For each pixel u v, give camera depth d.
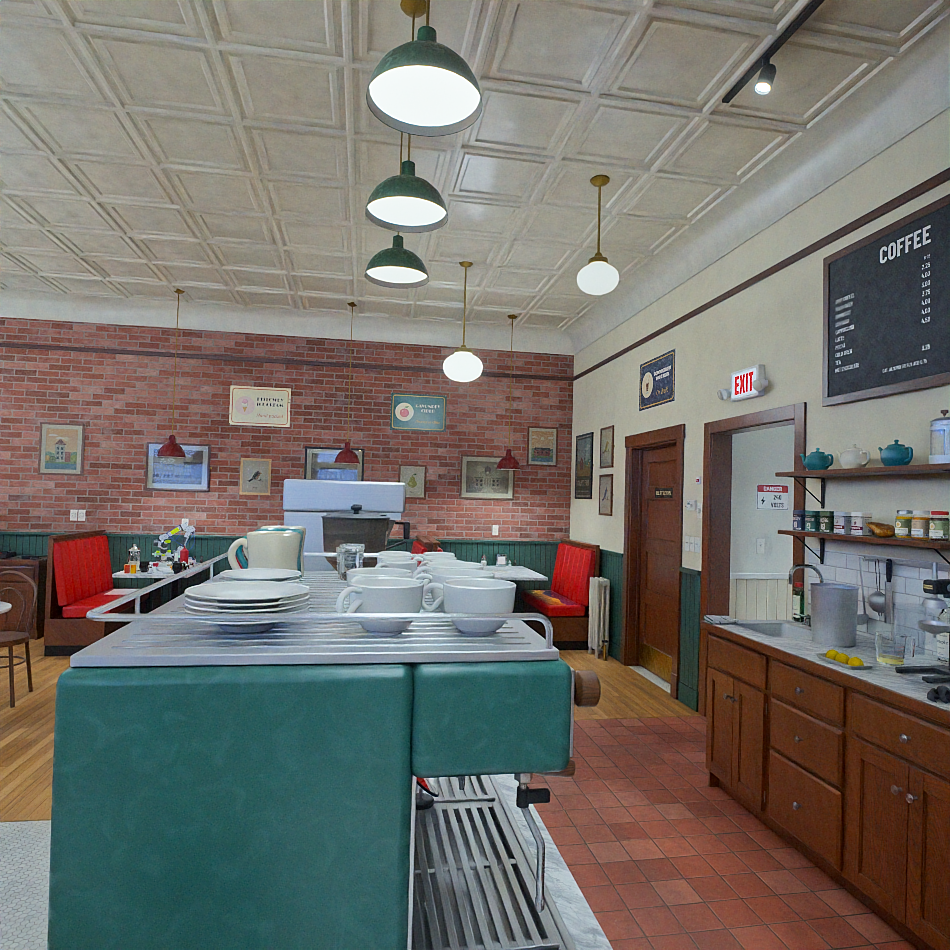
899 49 2.810
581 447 7.529
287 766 0.652
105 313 6.998
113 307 6.979
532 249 5.262
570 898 1.009
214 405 7.205
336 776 0.660
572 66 3.013
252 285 6.377
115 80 3.185
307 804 0.655
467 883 0.835
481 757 0.687
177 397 7.139
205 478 7.153
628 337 6.309
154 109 3.428
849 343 3.341
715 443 4.731
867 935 2.300
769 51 2.817
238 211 4.681
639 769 3.718
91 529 6.948
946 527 2.621
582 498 7.420
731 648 3.279
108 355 7.020
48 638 5.781
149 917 0.626
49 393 6.909
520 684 0.697
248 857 0.643
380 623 0.750
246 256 5.561
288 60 3.021
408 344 7.600
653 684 5.476
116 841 0.622
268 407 7.301
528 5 2.645
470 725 0.686
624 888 2.560
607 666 6.038
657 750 4.012
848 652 2.834
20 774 3.398
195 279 6.220
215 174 4.138
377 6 2.674
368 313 7.221
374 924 0.663
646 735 4.268
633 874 2.658
